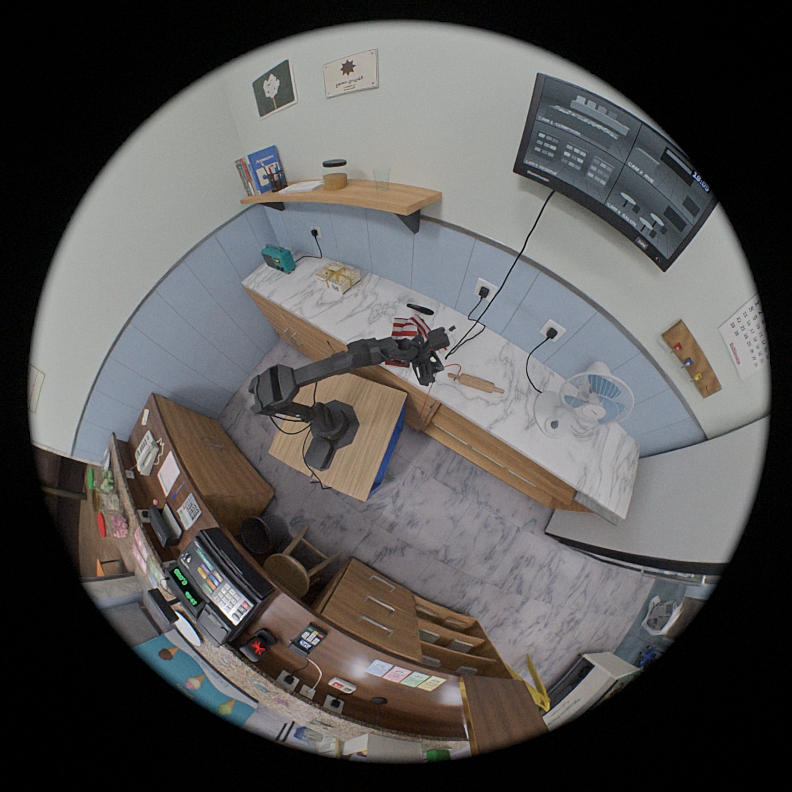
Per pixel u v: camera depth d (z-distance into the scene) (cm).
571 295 52.7
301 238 106.9
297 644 36.2
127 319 50.6
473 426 99.6
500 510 130.9
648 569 35.0
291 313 99.2
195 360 111.7
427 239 70.3
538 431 73.3
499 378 81.7
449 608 102.0
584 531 83.7
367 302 96.2
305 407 62.7
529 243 48.9
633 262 28.8
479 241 59.3
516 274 61.3
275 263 101.0
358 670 35.1
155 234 42.7
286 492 134.8
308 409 63.3
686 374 30.6
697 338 21.4
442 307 95.3
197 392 124.0
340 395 89.5
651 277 26.7
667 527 31.3
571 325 61.1
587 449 69.5
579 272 44.7
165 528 44.9
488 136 26.4
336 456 80.0
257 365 174.4
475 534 125.0
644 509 50.7
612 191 17.0
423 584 111.2
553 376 82.5
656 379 43.8
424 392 81.9
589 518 86.7
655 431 55.4
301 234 103.4
